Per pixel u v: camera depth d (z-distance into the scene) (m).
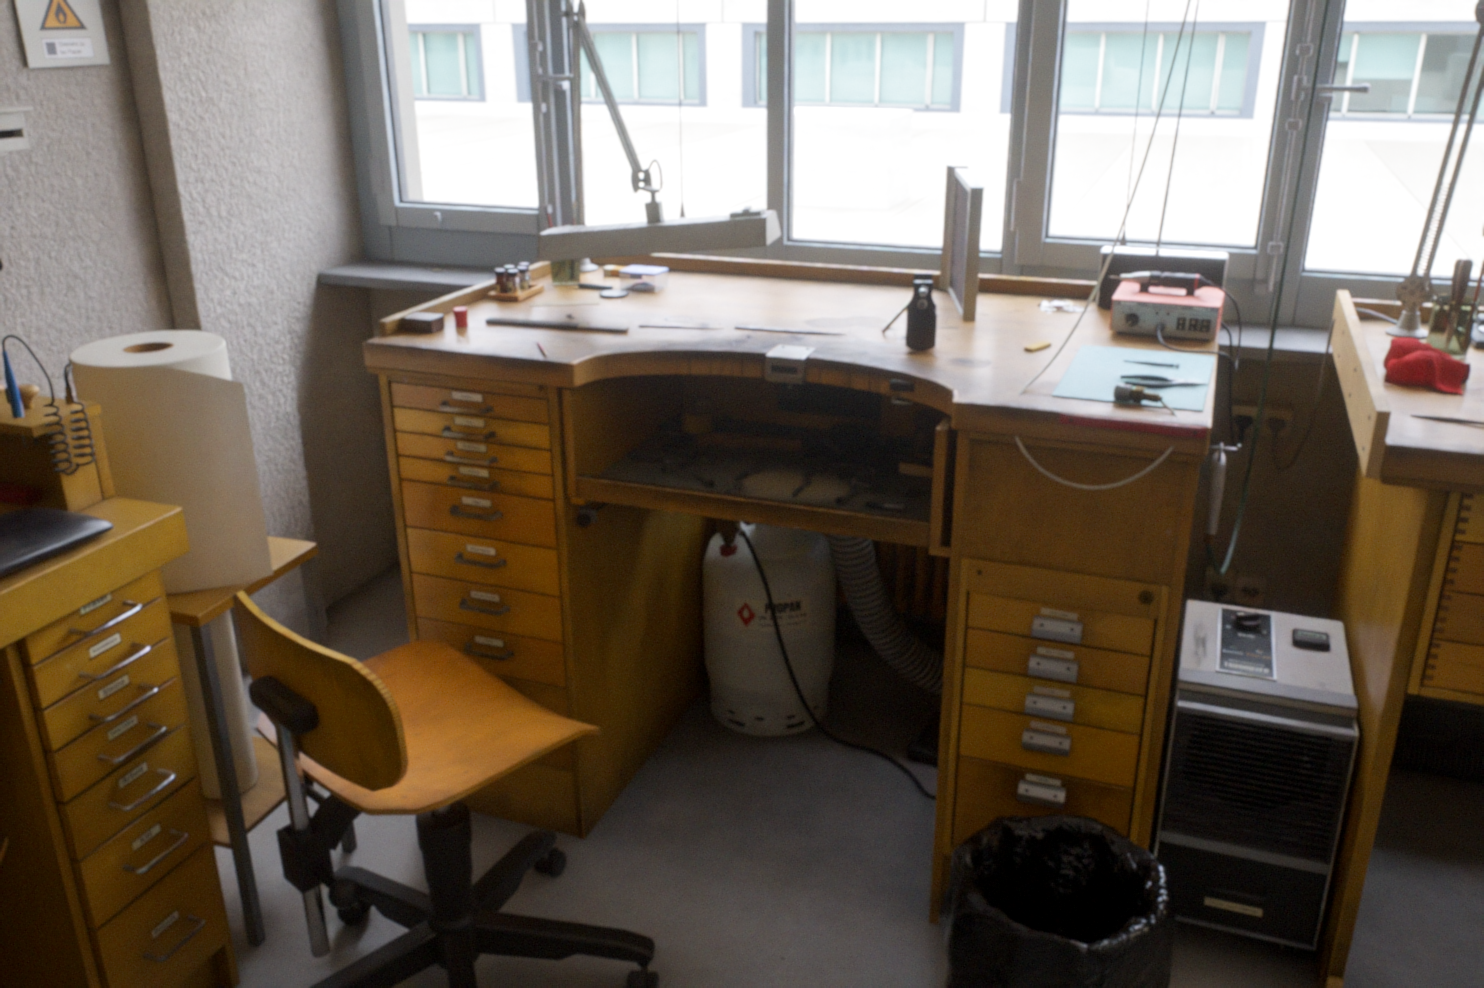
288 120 3.038
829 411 2.491
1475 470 1.625
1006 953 1.716
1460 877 2.324
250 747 2.234
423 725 1.883
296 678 1.658
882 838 2.443
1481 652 1.722
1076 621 1.919
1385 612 1.889
